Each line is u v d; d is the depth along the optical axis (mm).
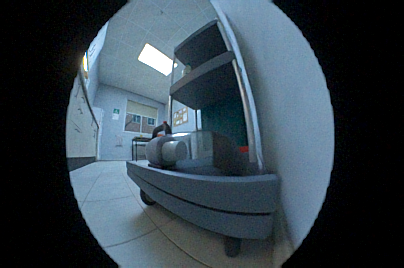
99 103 1843
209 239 153
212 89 496
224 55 315
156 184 118
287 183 103
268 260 53
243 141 559
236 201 56
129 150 2930
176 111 4078
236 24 213
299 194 56
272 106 175
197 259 100
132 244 98
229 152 154
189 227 200
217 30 403
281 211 100
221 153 163
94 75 1084
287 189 99
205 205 71
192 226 204
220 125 663
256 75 275
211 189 68
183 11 970
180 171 245
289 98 78
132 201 293
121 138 2635
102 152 1934
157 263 77
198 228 195
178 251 117
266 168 389
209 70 357
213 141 174
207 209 71
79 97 313
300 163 64
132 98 3154
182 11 967
